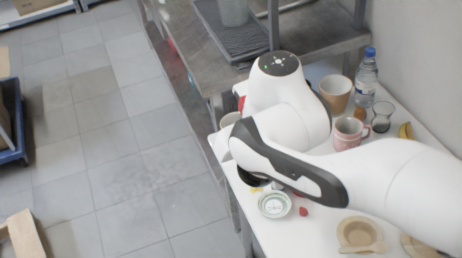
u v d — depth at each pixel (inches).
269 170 27.81
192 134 101.94
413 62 54.10
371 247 43.98
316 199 25.19
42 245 86.17
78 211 91.68
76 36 138.77
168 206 89.14
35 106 117.74
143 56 125.98
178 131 103.28
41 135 109.50
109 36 135.91
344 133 55.23
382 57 60.00
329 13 63.95
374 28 59.54
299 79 29.89
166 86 115.25
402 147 22.50
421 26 50.61
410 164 21.35
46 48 136.63
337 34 60.28
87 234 87.46
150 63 123.18
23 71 129.93
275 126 29.05
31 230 84.20
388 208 21.89
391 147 22.83
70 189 96.10
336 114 58.01
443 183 19.88
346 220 46.69
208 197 89.18
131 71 121.96
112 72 122.97
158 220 87.21
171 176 94.35
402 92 58.29
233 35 62.36
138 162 98.51
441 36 48.11
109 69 124.14
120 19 141.84
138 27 136.92
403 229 21.80
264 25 64.34
